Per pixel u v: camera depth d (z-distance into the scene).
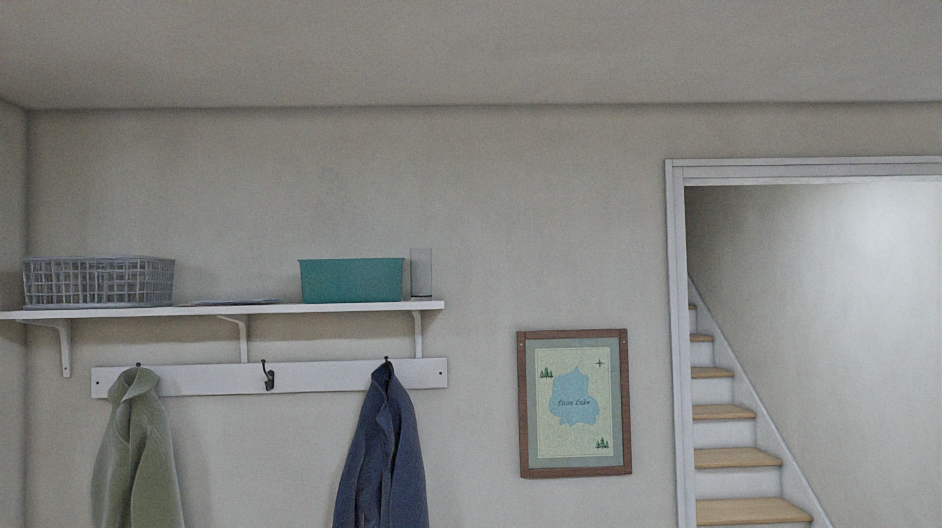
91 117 1.917
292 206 1.931
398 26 1.369
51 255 1.893
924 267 2.289
